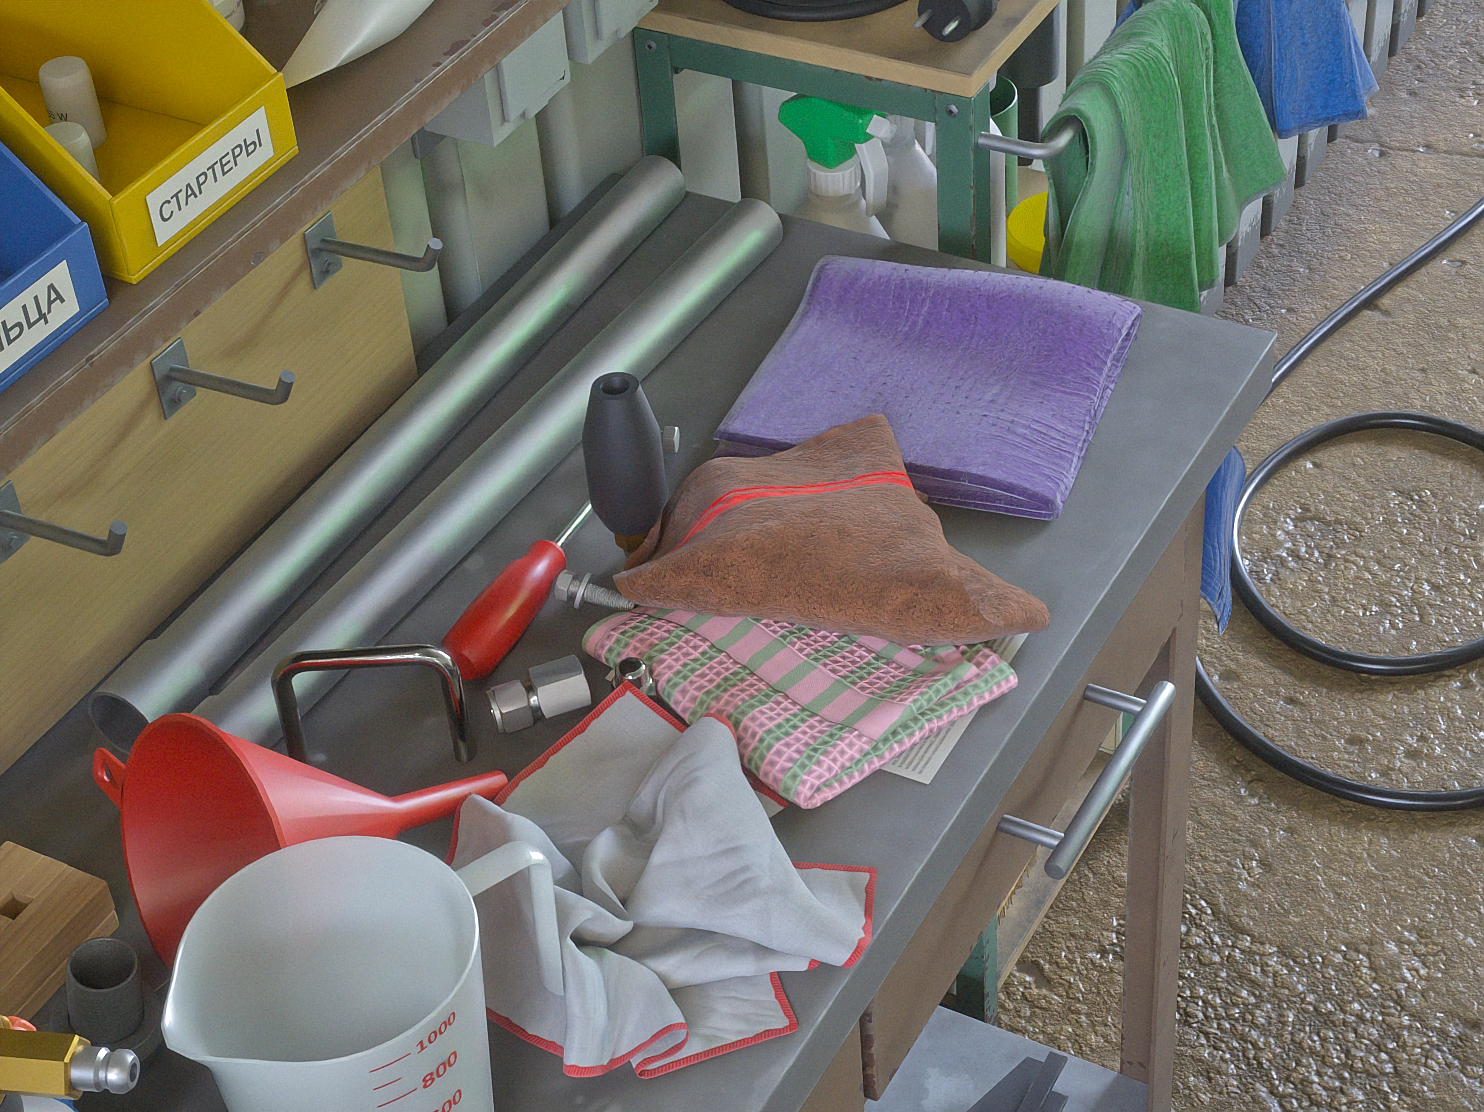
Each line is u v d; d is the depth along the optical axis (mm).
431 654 1213
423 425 1418
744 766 1241
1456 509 2672
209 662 1286
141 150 1066
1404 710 2451
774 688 1254
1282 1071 2137
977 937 1361
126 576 1314
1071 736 1414
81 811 1249
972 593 1288
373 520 1407
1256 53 1767
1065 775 1424
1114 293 1675
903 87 1566
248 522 1394
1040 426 1410
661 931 1159
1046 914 2286
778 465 1374
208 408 1337
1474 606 2557
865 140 1660
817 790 1215
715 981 1137
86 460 1263
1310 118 1792
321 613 1291
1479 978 2197
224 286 1021
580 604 1332
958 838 1222
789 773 1210
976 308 1481
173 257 1009
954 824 1211
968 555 1350
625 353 1457
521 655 1314
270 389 1271
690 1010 1125
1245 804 2372
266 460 1393
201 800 1177
